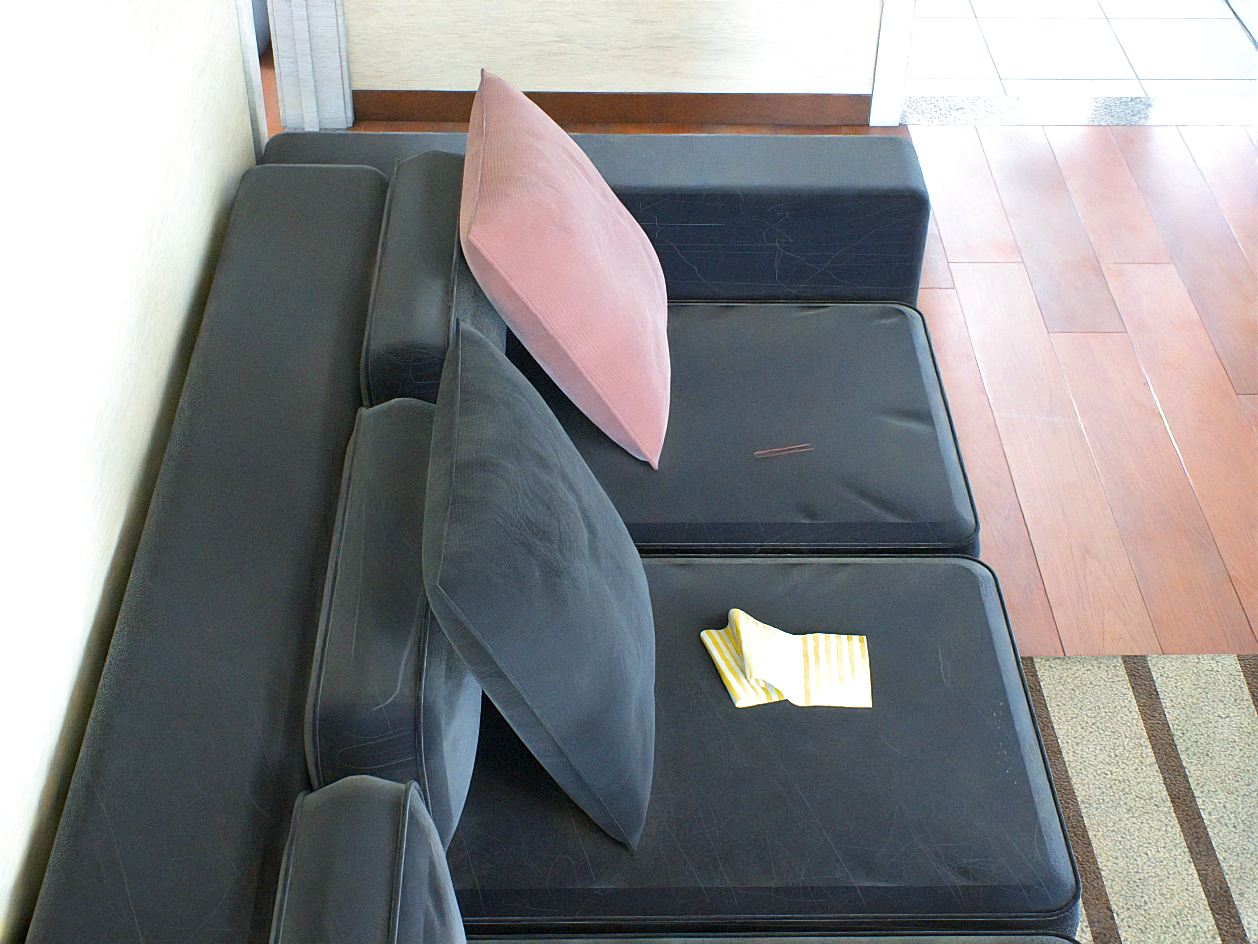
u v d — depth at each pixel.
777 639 1.976
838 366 2.408
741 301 2.560
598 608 1.691
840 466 2.241
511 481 1.669
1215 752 2.412
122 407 1.854
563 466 1.766
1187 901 2.220
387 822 1.488
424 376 2.001
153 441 1.990
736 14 3.592
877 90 3.694
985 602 2.073
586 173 2.256
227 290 2.152
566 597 1.646
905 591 2.071
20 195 1.515
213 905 1.461
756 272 2.542
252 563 1.778
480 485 1.648
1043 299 3.258
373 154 2.529
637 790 1.745
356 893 1.428
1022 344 3.147
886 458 2.261
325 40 3.564
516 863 1.761
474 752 1.751
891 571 2.104
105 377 1.787
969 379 3.063
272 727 1.615
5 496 1.474
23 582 1.522
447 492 1.642
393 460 1.853
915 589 2.075
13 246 1.496
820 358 2.420
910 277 2.559
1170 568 2.702
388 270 2.146
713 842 1.784
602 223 2.224
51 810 1.605
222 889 1.473
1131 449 2.924
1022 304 3.245
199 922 1.448
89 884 1.475
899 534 2.171
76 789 1.559
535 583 1.618
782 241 2.511
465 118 3.714
